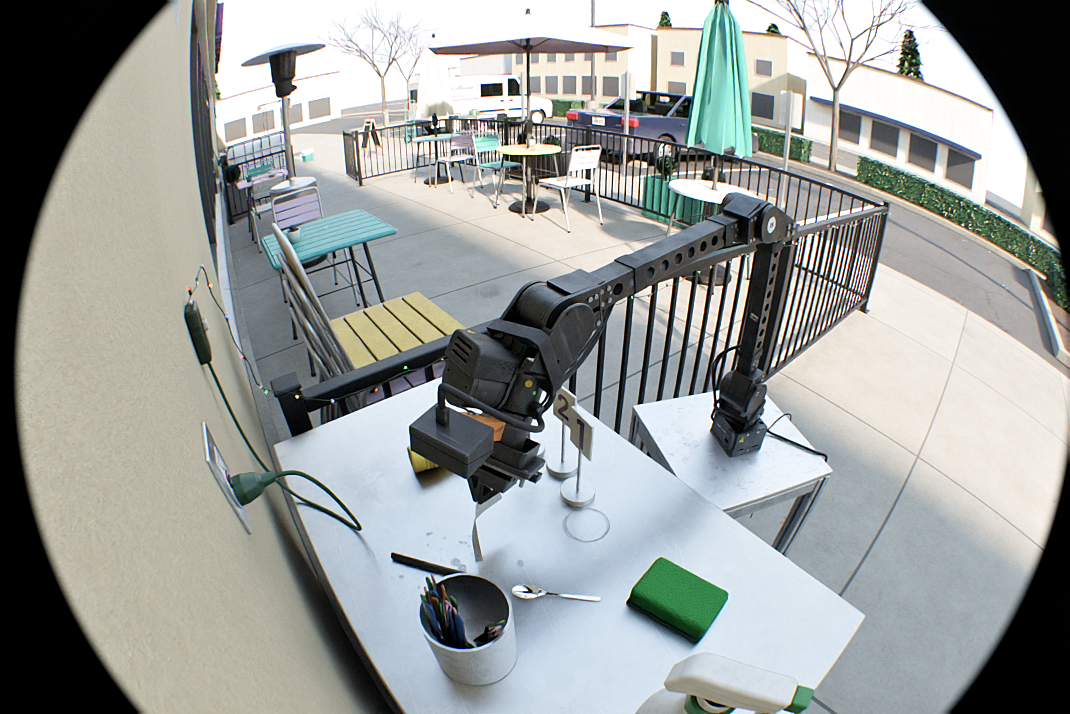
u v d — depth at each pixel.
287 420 0.857
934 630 1.123
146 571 0.134
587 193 5.563
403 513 0.677
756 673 0.231
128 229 0.256
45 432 0.085
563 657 0.493
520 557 0.619
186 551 0.203
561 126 5.446
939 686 0.911
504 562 0.612
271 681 0.220
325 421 1.714
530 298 0.517
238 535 0.373
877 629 1.215
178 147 0.666
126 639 0.086
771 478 0.943
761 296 0.809
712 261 1.522
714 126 2.909
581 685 0.461
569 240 4.380
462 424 0.446
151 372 0.264
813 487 0.962
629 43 3.818
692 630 0.491
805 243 2.002
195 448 0.340
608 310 0.598
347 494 0.702
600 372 1.430
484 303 3.284
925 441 2.022
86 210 0.155
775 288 2.010
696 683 0.238
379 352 1.365
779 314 2.070
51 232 0.106
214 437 0.462
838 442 2.076
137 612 0.106
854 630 0.469
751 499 0.899
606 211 5.267
